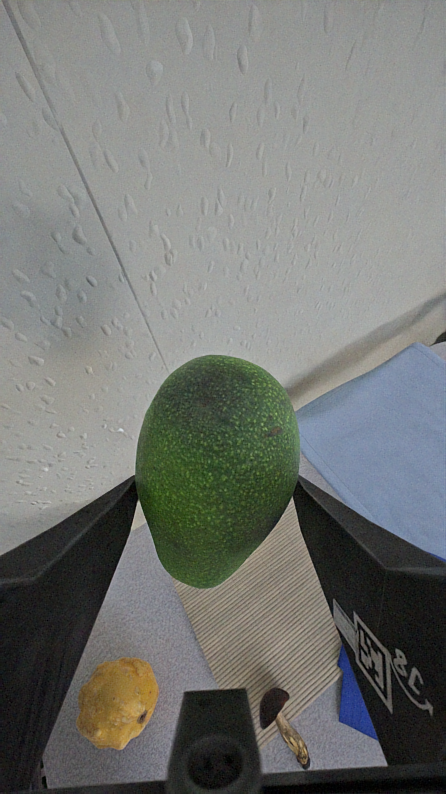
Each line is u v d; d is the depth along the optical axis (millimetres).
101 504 94
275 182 218
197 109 161
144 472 96
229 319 304
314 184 239
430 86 231
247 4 142
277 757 286
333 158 230
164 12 130
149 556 376
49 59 122
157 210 188
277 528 381
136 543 385
